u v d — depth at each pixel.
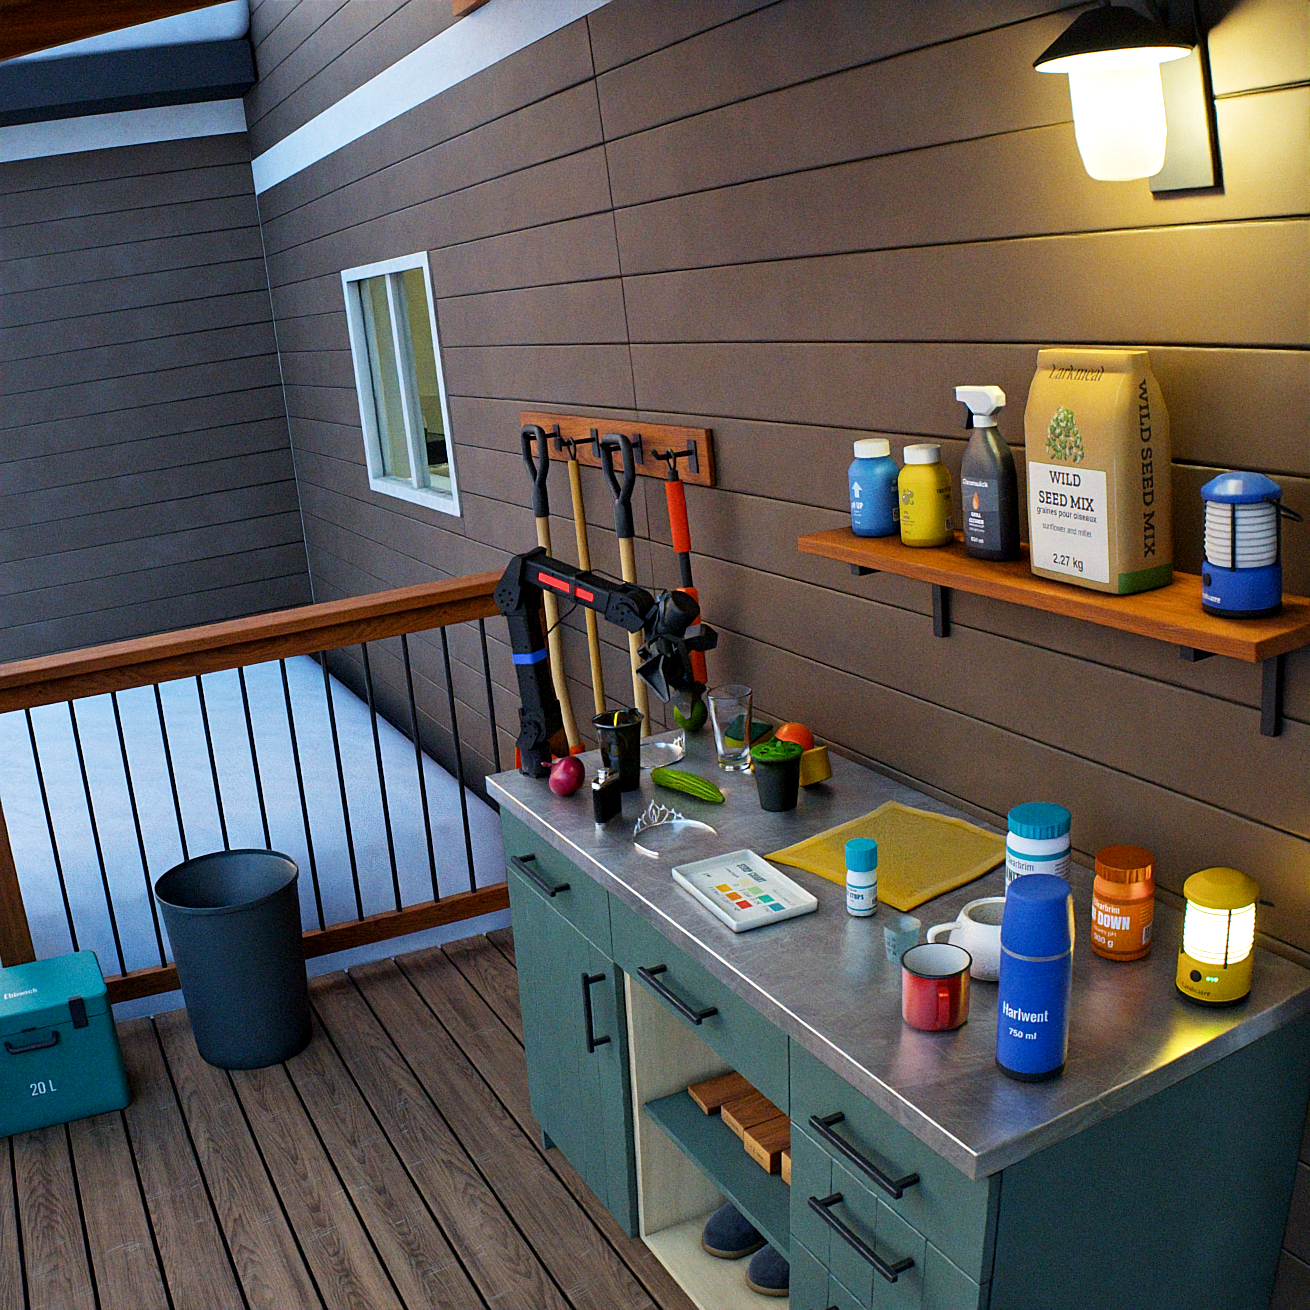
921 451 1.956
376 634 3.693
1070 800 1.902
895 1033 1.564
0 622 6.354
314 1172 2.910
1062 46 1.411
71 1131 3.188
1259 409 1.453
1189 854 1.669
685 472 2.892
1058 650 1.888
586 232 3.169
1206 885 1.448
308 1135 3.061
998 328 1.894
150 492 6.453
